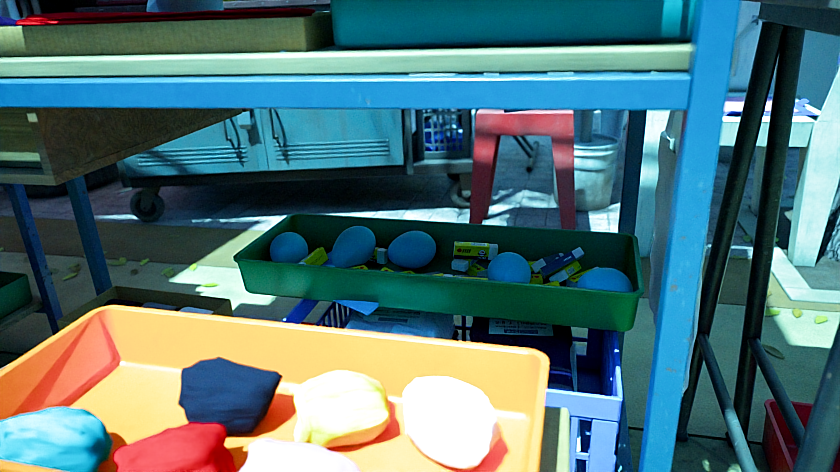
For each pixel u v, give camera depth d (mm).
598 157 2079
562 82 456
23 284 1379
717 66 426
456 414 447
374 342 530
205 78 538
